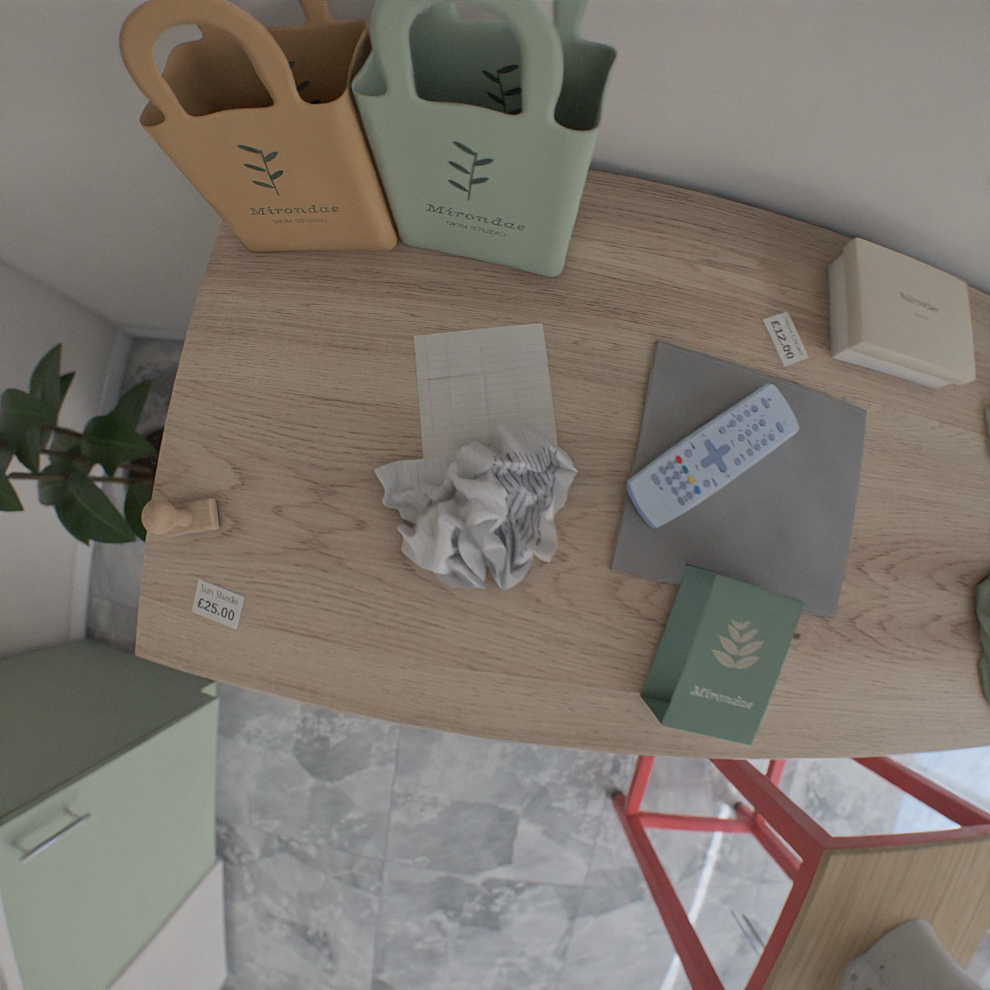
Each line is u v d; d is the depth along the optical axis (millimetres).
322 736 1296
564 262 471
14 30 286
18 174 536
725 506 466
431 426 475
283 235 458
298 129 307
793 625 387
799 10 261
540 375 479
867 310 425
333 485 471
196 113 343
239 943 1228
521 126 289
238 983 1210
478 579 452
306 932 1237
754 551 462
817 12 257
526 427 464
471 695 456
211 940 1101
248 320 485
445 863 1265
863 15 244
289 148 327
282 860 1260
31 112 412
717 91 368
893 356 431
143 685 1131
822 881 456
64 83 377
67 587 1239
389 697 455
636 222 494
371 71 295
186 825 1022
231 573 464
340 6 326
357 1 321
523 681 457
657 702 445
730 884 1255
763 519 465
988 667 449
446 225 436
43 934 506
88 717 880
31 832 534
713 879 1257
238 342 483
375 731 1299
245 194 385
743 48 314
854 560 466
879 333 423
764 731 452
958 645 458
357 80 286
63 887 579
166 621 459
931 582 464
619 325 484
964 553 466
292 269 489
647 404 473
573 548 467
